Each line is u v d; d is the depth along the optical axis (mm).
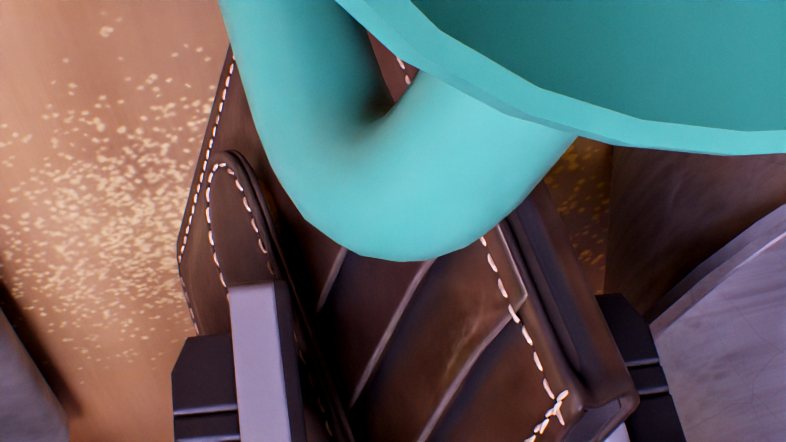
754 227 205
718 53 76
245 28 109
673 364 291
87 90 210
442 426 164
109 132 220
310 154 101
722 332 301
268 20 107
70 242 242
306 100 104
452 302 154
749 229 205
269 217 187
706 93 74
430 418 162
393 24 56
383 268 167
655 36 74
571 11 71
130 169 230
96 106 214
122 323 270
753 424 301
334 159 99
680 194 228
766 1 81
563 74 67
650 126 70
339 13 108
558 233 146
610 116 68
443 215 92
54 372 277
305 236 184
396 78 159
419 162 91
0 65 199
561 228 147
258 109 107
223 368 163
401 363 168
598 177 283
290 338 160
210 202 203
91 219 238
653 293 225
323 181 99
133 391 295
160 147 228
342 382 183
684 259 220
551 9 69
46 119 212
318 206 101
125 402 298
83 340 271
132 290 261
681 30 76
